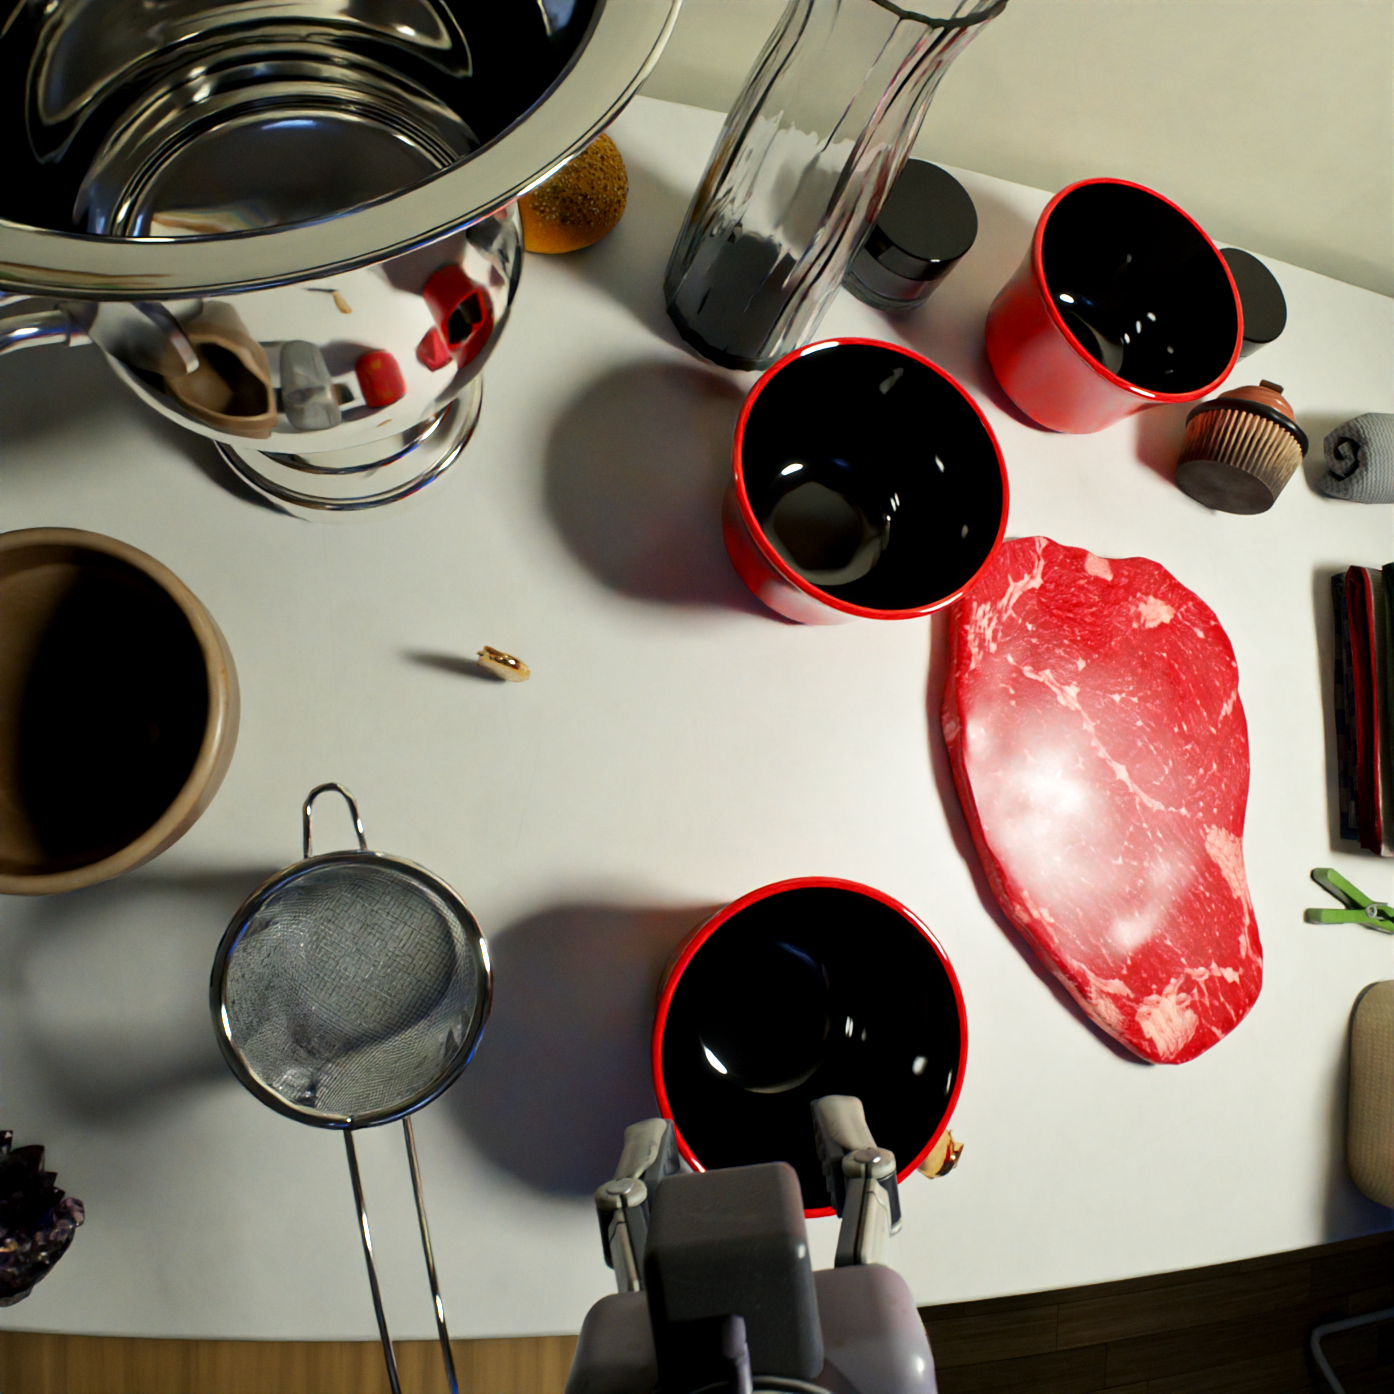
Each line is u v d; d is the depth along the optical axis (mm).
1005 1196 398
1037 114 463
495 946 367
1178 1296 1223
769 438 392
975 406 367
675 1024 354
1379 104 423
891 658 427
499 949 367
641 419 418
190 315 216
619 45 170
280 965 331
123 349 237
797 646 417
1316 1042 450
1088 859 416
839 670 420
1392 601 459
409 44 265
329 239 150
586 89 166
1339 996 458
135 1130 325
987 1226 394
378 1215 340
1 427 353
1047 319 391
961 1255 389
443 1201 347
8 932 326
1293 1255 1276
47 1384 406
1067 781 417
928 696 429
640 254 432
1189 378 423
